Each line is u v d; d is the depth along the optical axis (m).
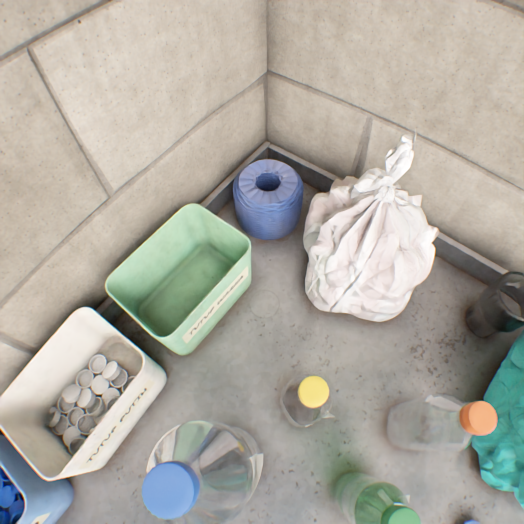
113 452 0.428
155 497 0.162
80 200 0.380
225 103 0.526
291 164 0.676
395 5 0.374
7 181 0.288
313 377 0.336
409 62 0.419
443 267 0.599
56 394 0.451
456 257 0.580
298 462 0.439
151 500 0.161
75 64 0.288
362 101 0.510
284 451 0.446
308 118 0.604
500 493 0.409
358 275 0.441
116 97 0.349
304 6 0.445
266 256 0.606
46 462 0.348
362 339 0.530
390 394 0.487
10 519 0.367
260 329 0.537
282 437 0.456
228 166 0.633
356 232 0.427
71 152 0.336
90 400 0.454
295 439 0.454
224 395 0.484
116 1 0.288
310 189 0.687
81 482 0.412
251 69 0.529
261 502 0.411
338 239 0.442
